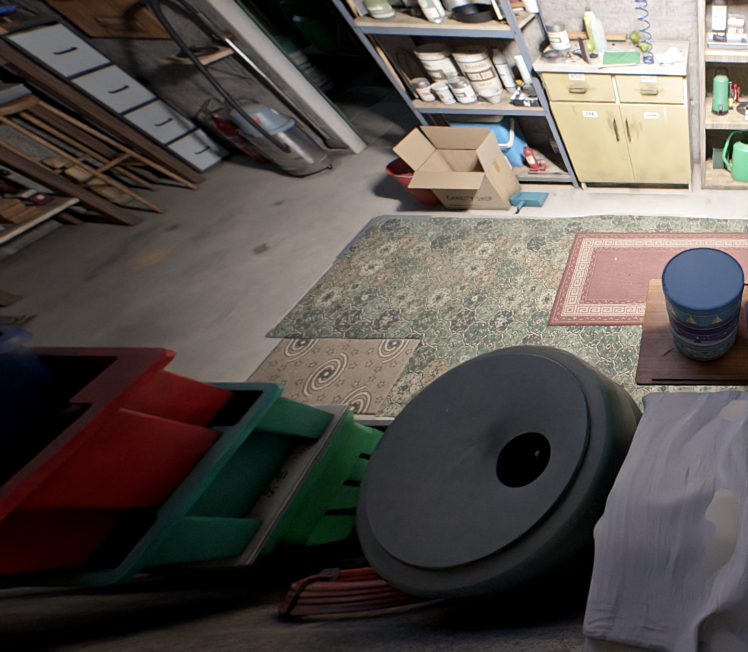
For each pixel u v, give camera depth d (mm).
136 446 517
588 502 582
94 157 2040
